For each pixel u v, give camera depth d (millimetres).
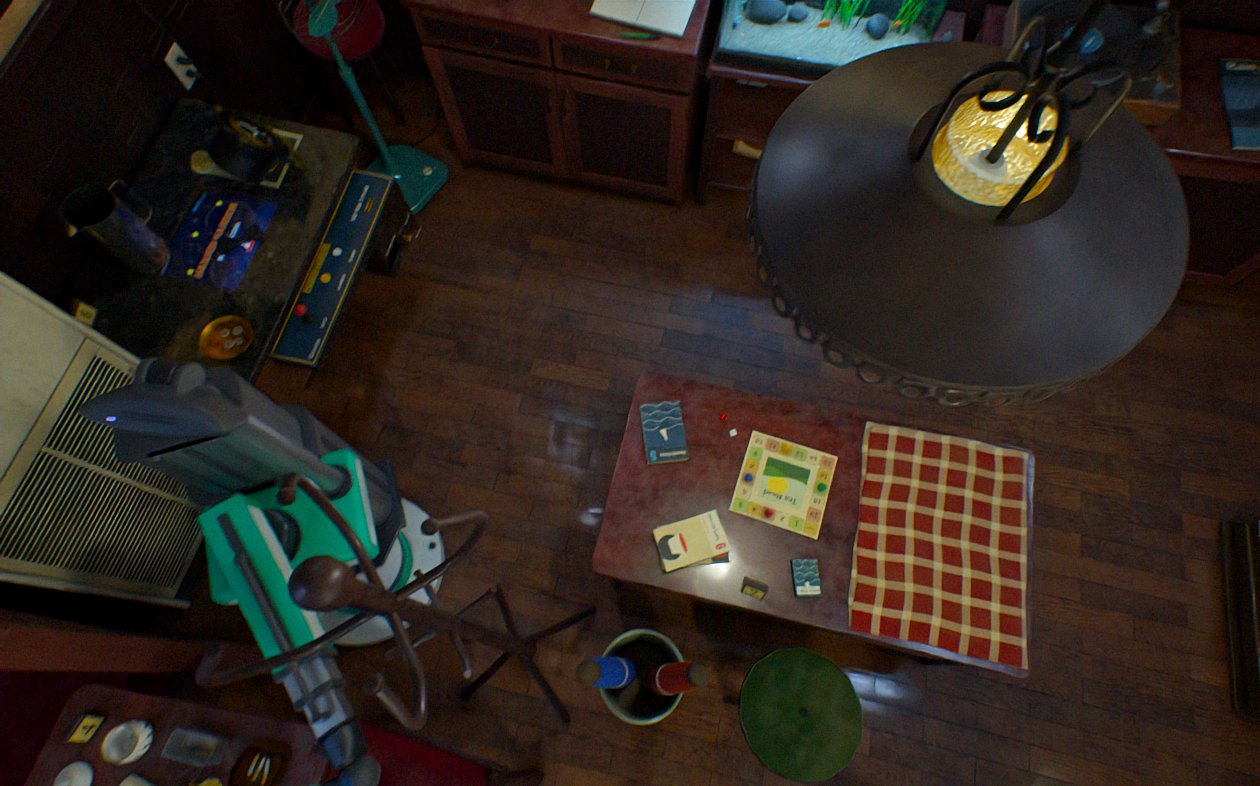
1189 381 2735
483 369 2745
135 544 2159
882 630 1870
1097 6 568
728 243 2947
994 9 2378
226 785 1689
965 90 759
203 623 2425
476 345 2782
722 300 2854
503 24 2306
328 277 2250
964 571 1925
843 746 1896
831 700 1931
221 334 2080
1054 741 2312
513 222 2979
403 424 2666
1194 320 2822
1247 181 2259
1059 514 2559
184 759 1660
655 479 2017
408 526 2486
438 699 2340
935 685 2362
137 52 2223
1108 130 773
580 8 2306
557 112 2620
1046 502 2573
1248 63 2282
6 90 1874
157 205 2242
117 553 2101
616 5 2294
